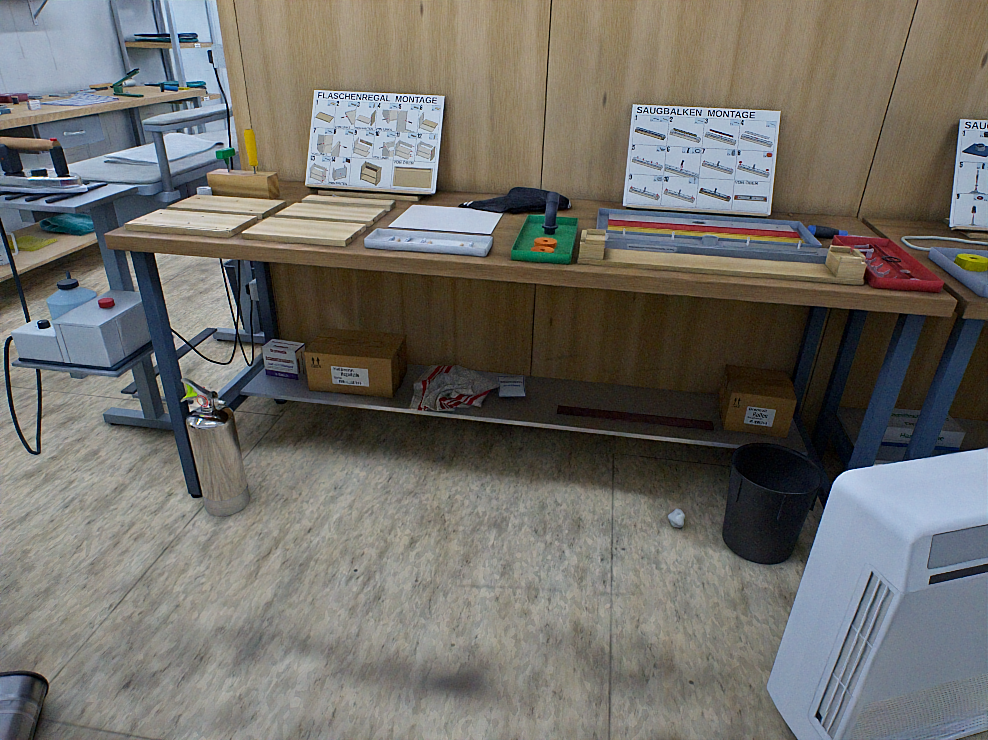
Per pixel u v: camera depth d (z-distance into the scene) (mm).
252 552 1876
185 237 1645
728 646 1634
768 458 1964
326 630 1645
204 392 1871
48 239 3656
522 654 1597
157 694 1478
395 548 1905
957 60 1800
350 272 2380
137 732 1399
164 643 1598
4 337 3052
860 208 2011
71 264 3946
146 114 4893
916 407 2275
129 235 1647
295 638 1621
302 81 2100
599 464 2295
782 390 2061
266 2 2010
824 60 1849
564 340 2369
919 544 1076
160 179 2021
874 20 1789
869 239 1714
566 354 2393
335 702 1473
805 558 1914
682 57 1901
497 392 2286
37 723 1411
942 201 1966
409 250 1591
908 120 1884
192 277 3807
